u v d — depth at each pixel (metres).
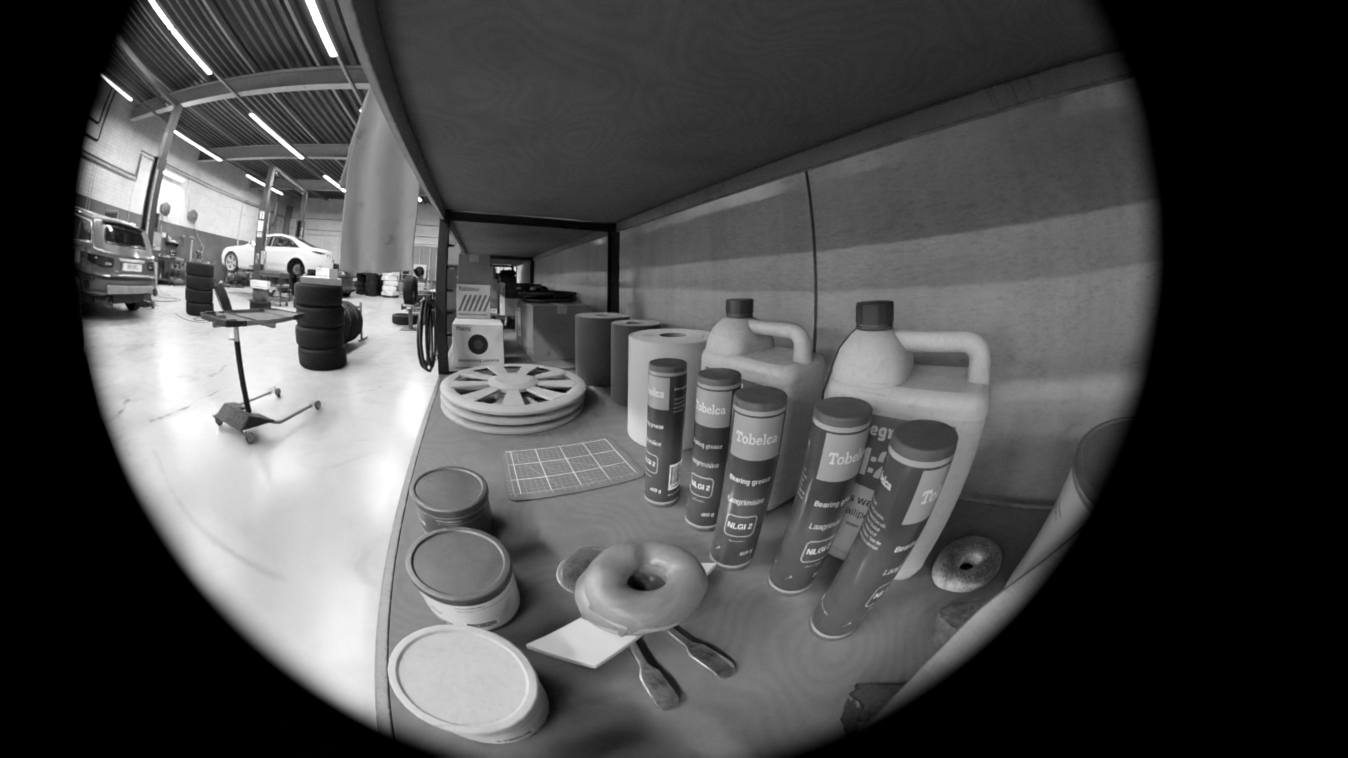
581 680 0.065
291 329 3.113
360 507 0.692
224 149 4.038
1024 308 0.172
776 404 0.225
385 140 0.869
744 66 0.293
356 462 0.996
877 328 0.242
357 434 1.267
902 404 0.176
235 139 4.050
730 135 0.470
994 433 0.165
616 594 0.127
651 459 0.361
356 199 0.825
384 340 3.890
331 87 3.533
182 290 2.339
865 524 0.110
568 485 0.396
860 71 0.253
